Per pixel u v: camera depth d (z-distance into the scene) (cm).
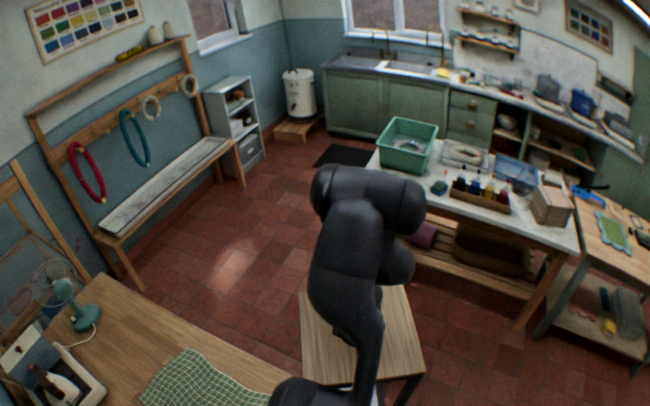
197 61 267.5
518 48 201.5
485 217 132.6
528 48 193.0
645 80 73.7
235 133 310.8
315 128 388.3
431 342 179.6
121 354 111.9
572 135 210.8
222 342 108.5
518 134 236.6
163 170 268.9
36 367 87.2
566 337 146.0
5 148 163.7
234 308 229.6
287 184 318.5
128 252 275.4
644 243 80.6
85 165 217.5
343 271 47.9
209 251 274.0
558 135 225.2
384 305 113.9
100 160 226.6
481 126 246.2
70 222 221.6
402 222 51.7
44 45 156.1
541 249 122.9
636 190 139.6
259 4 301.7
